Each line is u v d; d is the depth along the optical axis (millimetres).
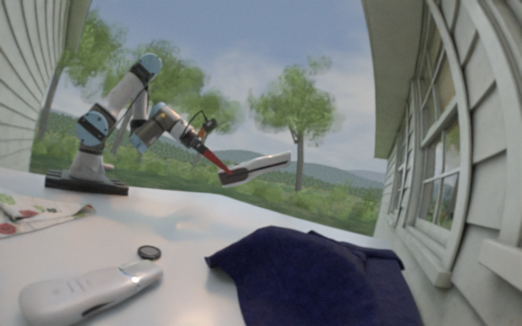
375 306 128
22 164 1607
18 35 461
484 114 232
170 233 363
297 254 215
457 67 320
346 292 161
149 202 561
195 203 732
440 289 314
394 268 320
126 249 240
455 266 277
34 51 907
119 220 340
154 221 405
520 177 92
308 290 182
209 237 399
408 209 1072
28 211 179
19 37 490
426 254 458
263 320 160
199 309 164
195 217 533
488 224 183
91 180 456
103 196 461
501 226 128
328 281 179
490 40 113
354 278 167
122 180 5406
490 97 193
